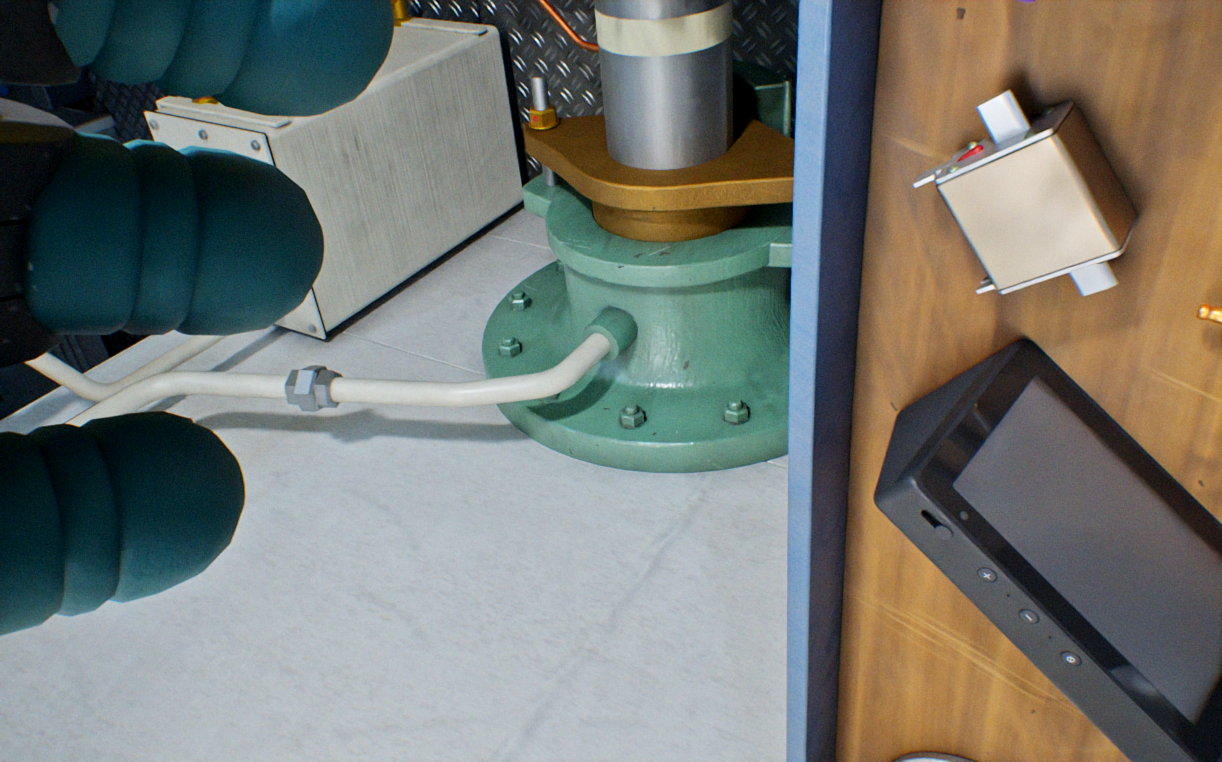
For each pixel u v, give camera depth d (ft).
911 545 1.647
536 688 2.810
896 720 1.894
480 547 3.290
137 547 0.229
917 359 1.454
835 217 1.270
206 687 2.926
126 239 0.215
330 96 0.207
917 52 1.229
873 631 1.802
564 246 3.614
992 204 1.177
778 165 3.433
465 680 2.855
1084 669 1.231
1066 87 1.163
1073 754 1.699
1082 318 1.294
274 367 4.323
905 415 1.456
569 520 3.358
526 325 4.156
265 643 3.040
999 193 1.166
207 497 0.239
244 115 4.017
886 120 1.293
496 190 5.170
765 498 3.366
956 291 1.366
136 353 4.518
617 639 2.925
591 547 3.243
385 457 3.733
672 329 3.614
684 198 3.394
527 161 5.435
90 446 0.230
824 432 1.460
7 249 0.205
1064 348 1.328
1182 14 1.070
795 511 1.514
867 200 1.364
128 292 0.221
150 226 0.219
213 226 0.226
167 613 3.181
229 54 0.189
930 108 1.255
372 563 3.276
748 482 3.439
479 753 2.658
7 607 0.217
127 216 0.216
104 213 0.213
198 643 3.066
